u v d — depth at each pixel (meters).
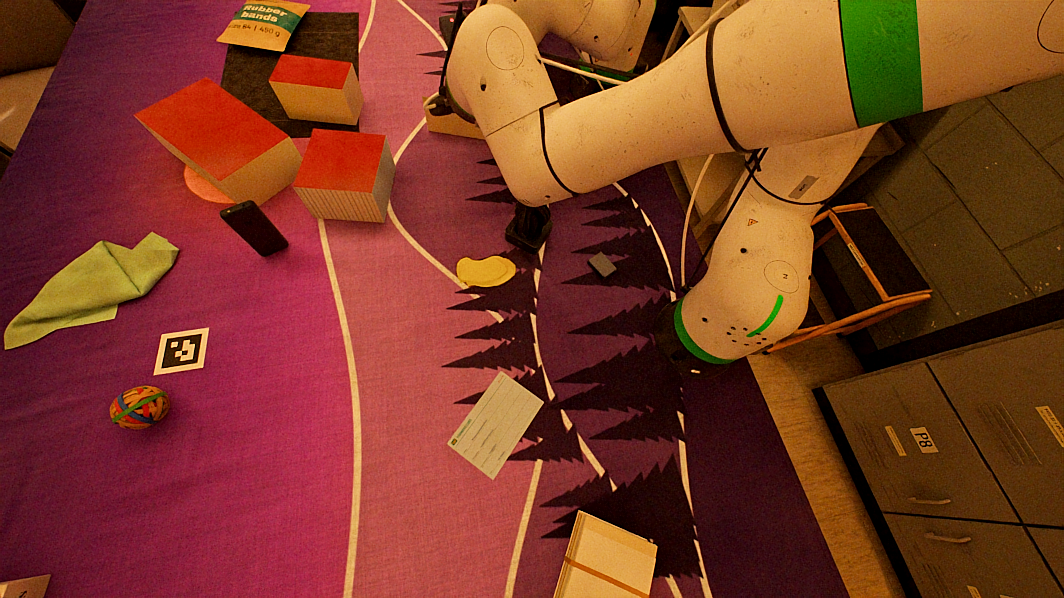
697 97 0.319
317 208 0.723
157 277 0.654
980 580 1.020
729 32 0.296
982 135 1.174
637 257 0.801
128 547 0.504
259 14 0.921
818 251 1.757
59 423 0.554
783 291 0.499
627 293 0.760
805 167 0.511
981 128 1.174
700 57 0.314
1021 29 0.206
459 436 0.609
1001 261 1.161
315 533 0.535
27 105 1.109
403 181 0.813
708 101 0.314
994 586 0.992
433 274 0.728
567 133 0.417
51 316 0.603
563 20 0.609
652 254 0.809
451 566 0.537
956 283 1.274
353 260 0.721
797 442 1.444
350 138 0.732
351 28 1.003
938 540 1.107
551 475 0.602
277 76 0.775
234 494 0.543
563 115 0.426
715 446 0.652
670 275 0.791
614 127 0.383
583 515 0.554
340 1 1.050
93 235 0.682
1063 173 1.024
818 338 1.651
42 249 0.660
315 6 1.028
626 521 0.587
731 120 0.312
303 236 0.730
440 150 0.863
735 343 0.563
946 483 1.073
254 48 0.929
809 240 0.558
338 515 0.547
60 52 1.213
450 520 0.560
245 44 0.900
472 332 0.688
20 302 0.619
